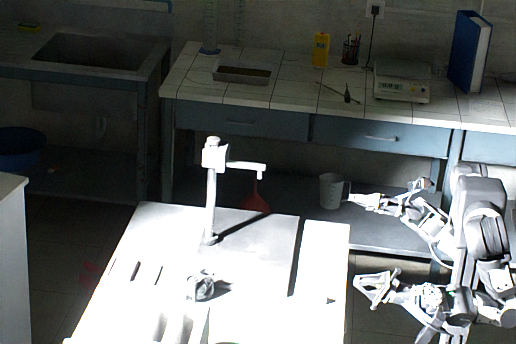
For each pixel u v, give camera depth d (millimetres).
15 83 4793
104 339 2483
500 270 2357
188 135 4723
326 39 4251
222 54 4421
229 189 4601
